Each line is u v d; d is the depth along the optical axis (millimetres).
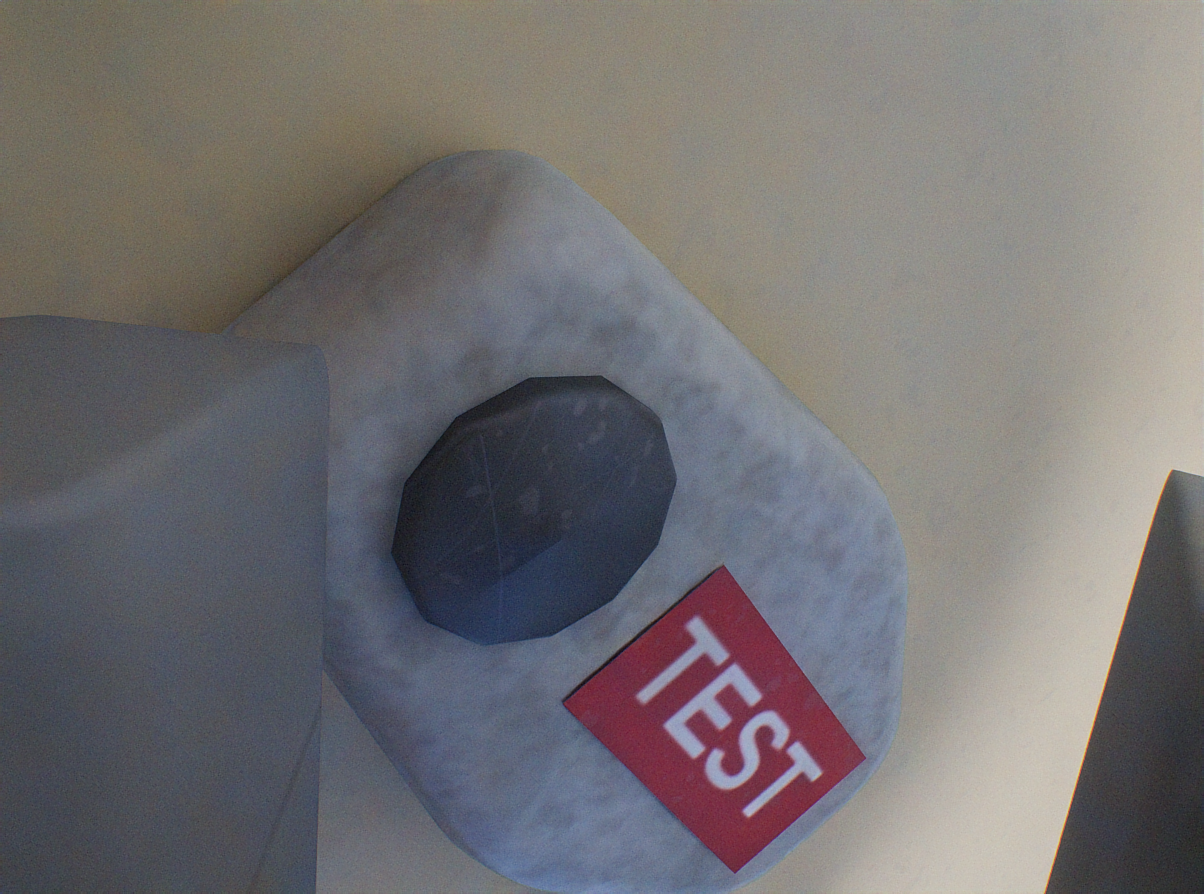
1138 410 135
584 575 85
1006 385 123
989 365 121
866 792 145
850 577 102
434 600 81
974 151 107
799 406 95
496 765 94
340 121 81
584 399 79
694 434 87
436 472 77
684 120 93
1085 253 119
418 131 84
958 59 102
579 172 91
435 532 78
